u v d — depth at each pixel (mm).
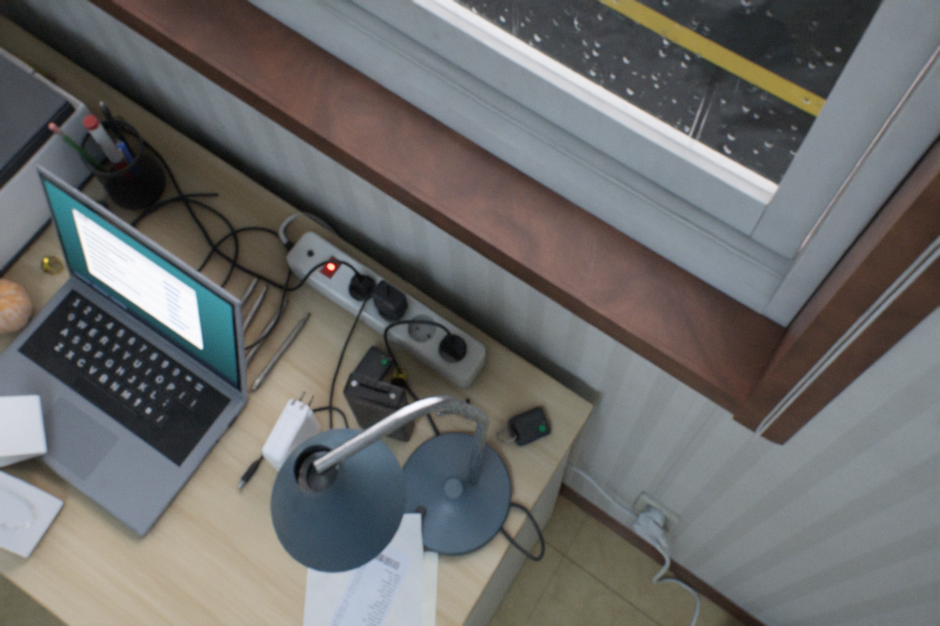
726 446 1184
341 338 1308
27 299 1299
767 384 958
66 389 1272
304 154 1270
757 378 1037
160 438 1246
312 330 1313
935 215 623
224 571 1200
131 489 1223
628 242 1098
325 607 1181
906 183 743
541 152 1108
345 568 909
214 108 1346
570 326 1179
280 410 1273
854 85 794
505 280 1189
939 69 664
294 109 1170
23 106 1273
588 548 1909
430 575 1192
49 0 1410
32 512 1197
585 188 1090
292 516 868
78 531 1222
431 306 1322
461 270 1258
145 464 1234
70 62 1473
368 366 1276
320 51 1199
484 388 1278
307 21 1182
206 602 1188
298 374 1290
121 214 1381
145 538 1217
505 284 1200
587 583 1885
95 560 1209
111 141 1318
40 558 1212
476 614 1437
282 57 1197
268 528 1218
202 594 1191
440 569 1195
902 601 1247
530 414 1250
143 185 1366
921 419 854
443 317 1316
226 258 1349
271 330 1302
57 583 1201
